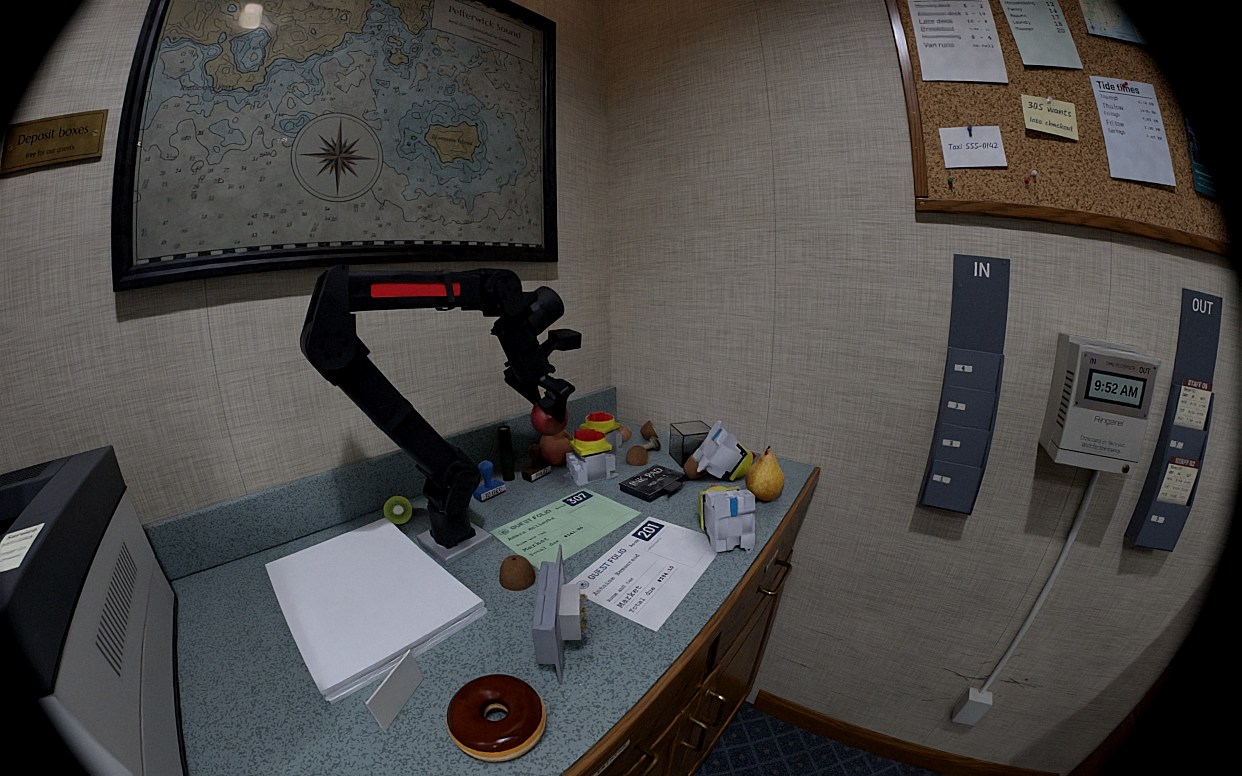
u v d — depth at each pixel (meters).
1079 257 0.377
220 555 0.436
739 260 0.839
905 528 0.684
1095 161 0.299
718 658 0.537
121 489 0.274
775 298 0.804
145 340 0.349
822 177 0.676
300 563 0.453
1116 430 0.313
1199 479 0.209
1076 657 0.379
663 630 0.409
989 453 0.552
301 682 0.288
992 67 0.374
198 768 0.146
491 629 0.410
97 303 0.282
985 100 0.410
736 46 0.700
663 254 0.963
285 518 0.524
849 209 0.659
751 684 0.932
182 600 0.340
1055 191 0.374
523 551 0.564
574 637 0.369
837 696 0.818
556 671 0.354
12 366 0.177
